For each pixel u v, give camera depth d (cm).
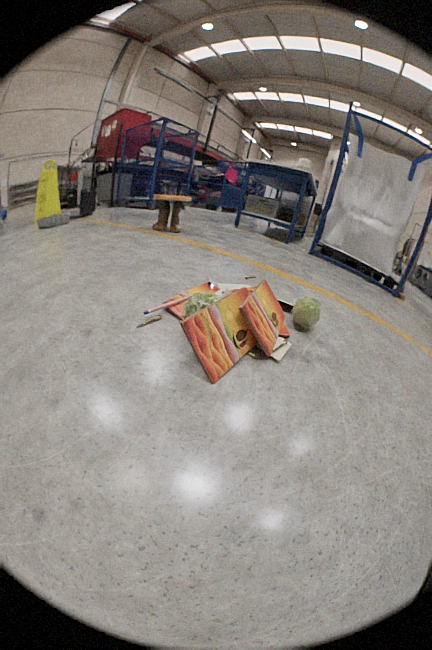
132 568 6.9
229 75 481.4
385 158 105.1
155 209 295.6
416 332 87.5
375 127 555.0
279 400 34.7
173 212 128.6
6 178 188.7
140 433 24.0
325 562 9.2
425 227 103.5
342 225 166.8
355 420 32.3
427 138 301.0
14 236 102.2
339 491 19.7
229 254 108.6
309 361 45.8
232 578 8.3
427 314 157.2
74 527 8.4
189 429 26.8
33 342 29.3
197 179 431.0
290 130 1170.5
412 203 111.1
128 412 26.2
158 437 24.4
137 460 20.5
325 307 76.2
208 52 258.8
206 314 35.3
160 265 76.2
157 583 5.9
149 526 13.1
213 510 17.0
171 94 481.6
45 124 177.4
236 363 40.7
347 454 25.7
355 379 43.0
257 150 1489.5
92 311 43.6
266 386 37.1
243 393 34.7
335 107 563.2
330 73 262.6
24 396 19.6
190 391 32.7
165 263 79.0
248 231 214.3
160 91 426.6
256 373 39.5
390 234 139.8
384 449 25.9
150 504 15.8
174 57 259.1
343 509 16.8
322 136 1071.9
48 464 13.8
